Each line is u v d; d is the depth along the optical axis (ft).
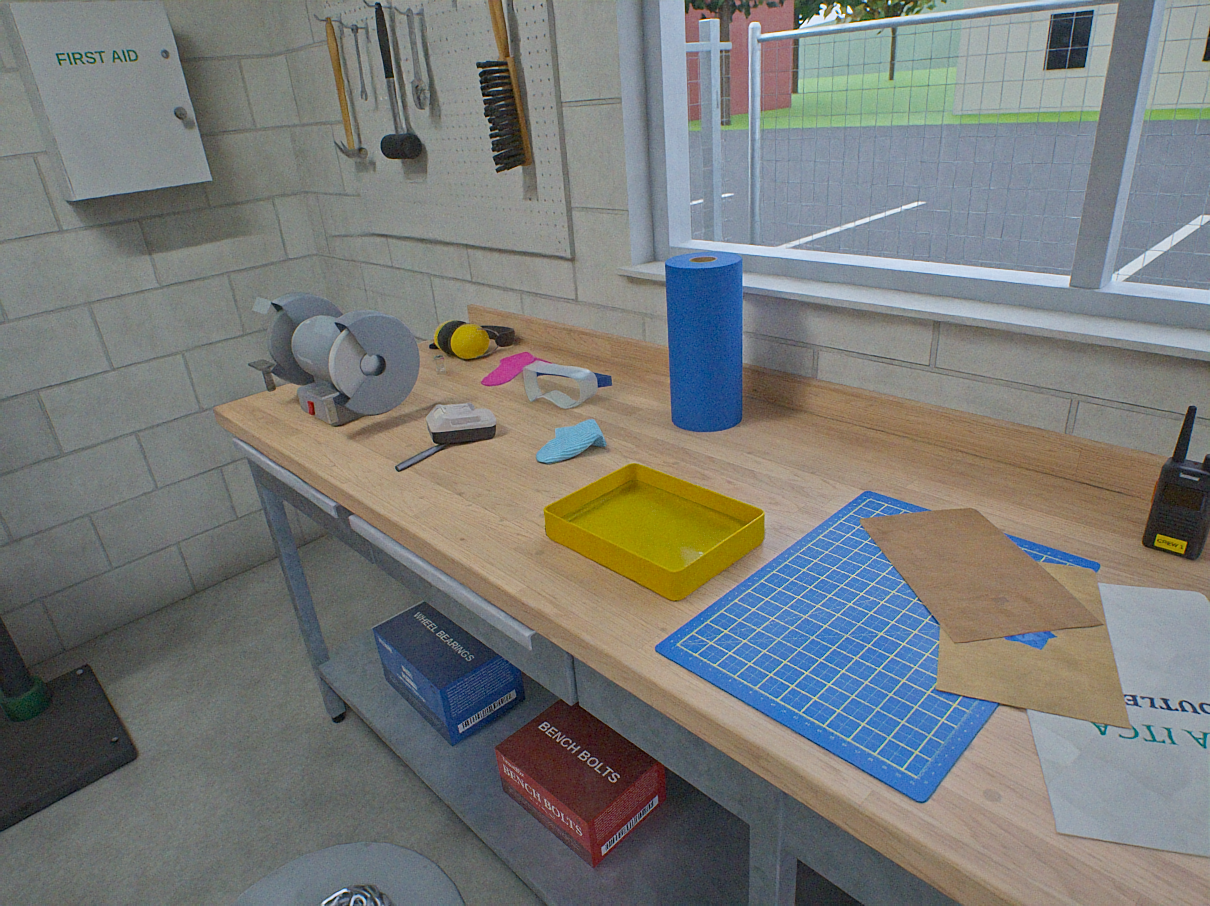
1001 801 2.035
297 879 3.030
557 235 5.484
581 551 3.266
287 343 5.158
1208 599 2.690
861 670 2.517
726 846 4.544
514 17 5.016
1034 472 3.610
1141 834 1.906
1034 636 2.578
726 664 2.598
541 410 4.828
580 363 5.589
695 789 4.932
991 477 3.602
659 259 5.222
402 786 5.970
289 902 2.943
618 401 4.858
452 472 4.131
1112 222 3.295
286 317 5.106
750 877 2.756
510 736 4.947
